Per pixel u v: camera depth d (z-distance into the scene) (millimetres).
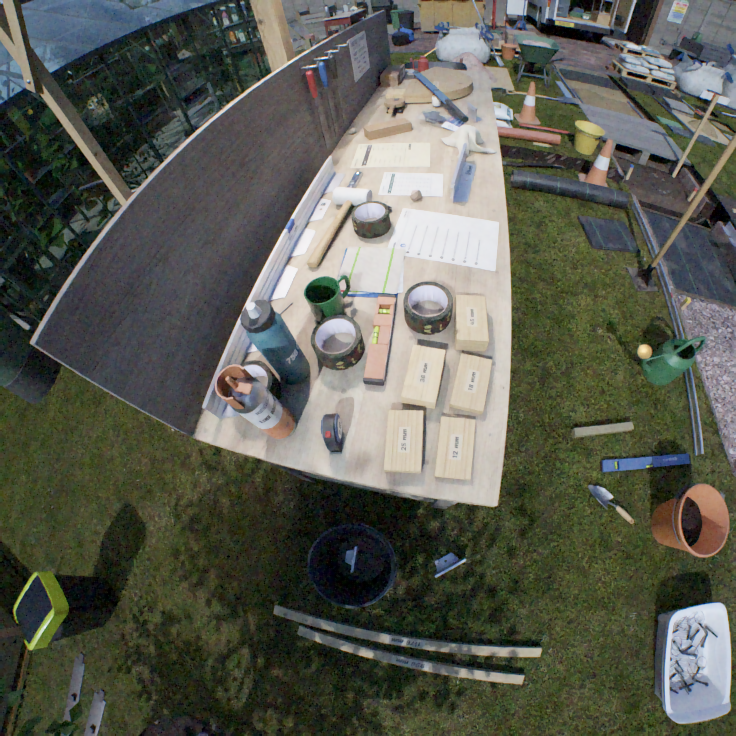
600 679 875
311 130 983
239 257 788
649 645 889
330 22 4435
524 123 2802
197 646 1143
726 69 3046
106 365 455
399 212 954
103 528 1448
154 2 4814
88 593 1102
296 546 1350
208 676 1067
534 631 1045
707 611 847
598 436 1380
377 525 1358
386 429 665
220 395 485
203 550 1357
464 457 609
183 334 642
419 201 970
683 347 1201
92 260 391
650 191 2446
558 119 2852
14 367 1659
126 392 506
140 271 495
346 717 956
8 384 1678
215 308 735
